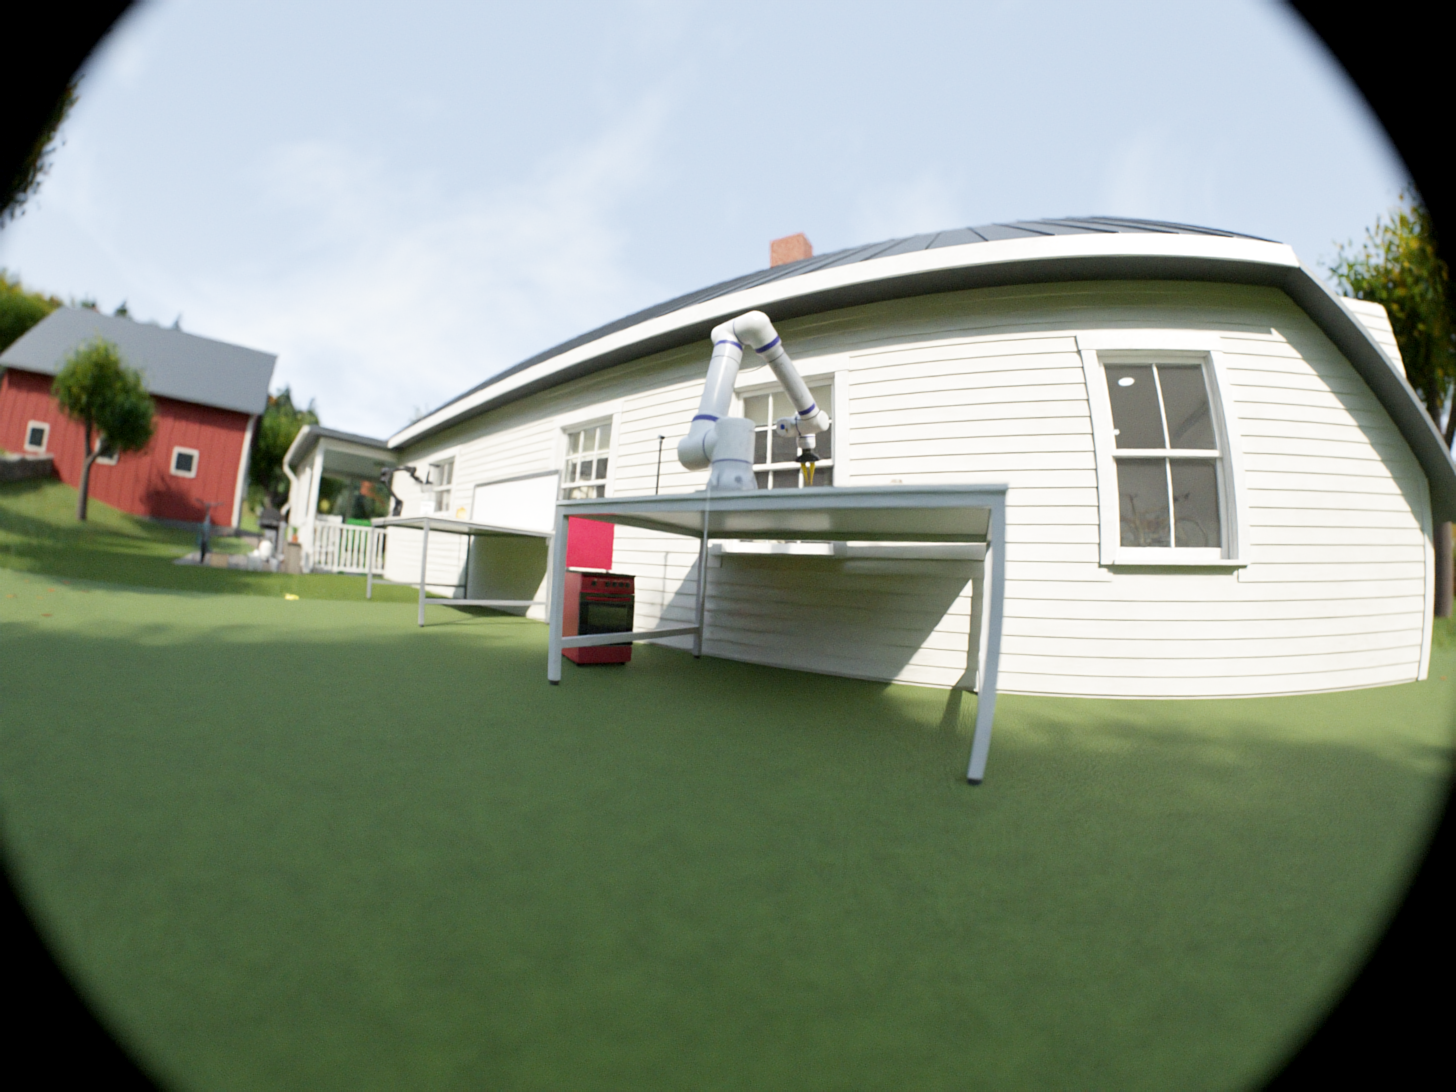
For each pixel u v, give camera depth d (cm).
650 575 363.2
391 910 46.9
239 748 73.7
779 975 47.5
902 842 84.8
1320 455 103.5
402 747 109.5
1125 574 183.8
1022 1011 30.8
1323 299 78.8
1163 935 32.1
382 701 142.3
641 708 187.2
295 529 562.2
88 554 233.2
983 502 119.2
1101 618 188.5
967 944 48.4
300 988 23.7
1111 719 147.8
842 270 259.1
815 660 281.4
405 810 78.1
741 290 332.2
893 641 255.1
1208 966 20.1
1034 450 217.8
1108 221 293.6
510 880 64.5
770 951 53.1
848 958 50.2
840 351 291.4
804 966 49.2
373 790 81.8
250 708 98.0
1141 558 184.3
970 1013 33.7
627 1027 36.1
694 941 55.3
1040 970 37.5
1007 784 107.3
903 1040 31.8
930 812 97.6
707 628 329.2
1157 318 171.0
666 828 92.4
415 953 39.8
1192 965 22.5
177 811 39.7
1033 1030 26.7
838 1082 26.7
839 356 288.5
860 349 283.2
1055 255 183.3
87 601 109.5
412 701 150.3
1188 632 156.8
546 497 436.9
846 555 275.8
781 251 757.7
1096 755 114.9
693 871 75.9
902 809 100.9
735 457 170.7
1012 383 226.3
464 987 36.7
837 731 167.4
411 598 484.5
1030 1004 31.5
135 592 172.6
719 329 202.4
